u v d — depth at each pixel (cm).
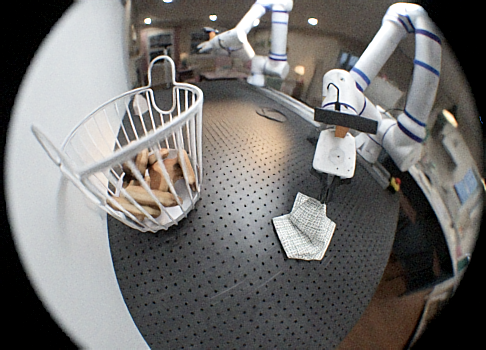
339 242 31.5
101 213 23.6
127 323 8.7
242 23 55.1
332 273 25.3
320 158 27.9
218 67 443.9
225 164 46.1
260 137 59.7
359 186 48.5
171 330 12.8
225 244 29.3
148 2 71.9
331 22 138.7
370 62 23.1
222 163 46.2
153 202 19.8
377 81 141.7
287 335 14.7
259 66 99.1
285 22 56.3
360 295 19.3
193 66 360.7
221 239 31.1
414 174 56.8
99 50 19.1
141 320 11.9
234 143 54.3
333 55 236.9
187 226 30.7
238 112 74.4
